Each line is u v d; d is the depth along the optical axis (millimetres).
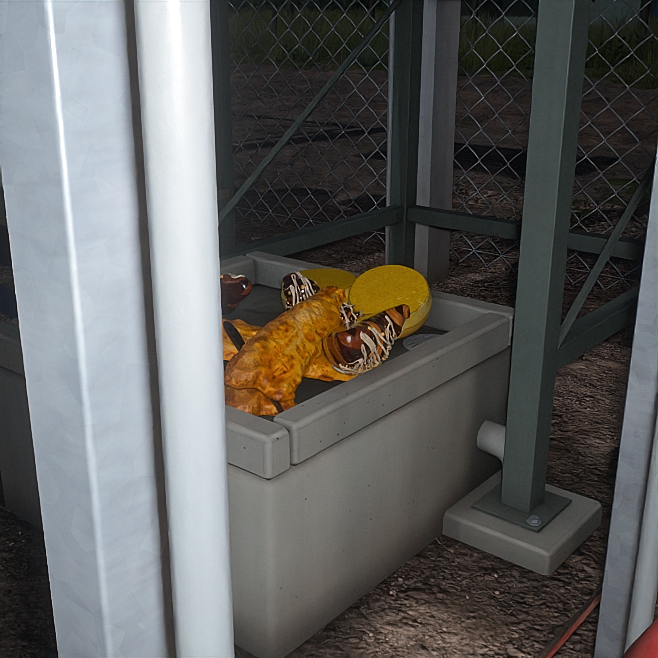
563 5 893
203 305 209
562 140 932
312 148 4171
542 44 917
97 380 247
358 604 968
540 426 1047
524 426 1049
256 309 1281
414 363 971
